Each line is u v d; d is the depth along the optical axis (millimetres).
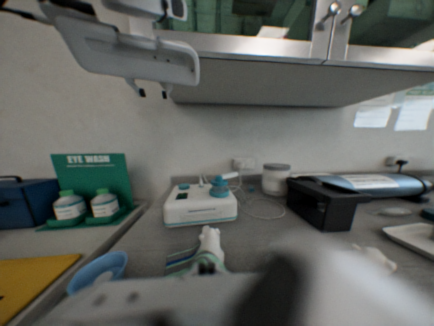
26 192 401
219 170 641
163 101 546
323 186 328
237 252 223
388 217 329
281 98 498
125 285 93
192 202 281
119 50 182
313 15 258
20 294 229
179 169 620
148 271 190
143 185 621
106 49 178
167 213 267
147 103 542
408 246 228
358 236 261
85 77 500
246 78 349
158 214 349
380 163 727
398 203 408
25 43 460
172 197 305
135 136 567
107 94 520
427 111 678
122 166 489
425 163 758
